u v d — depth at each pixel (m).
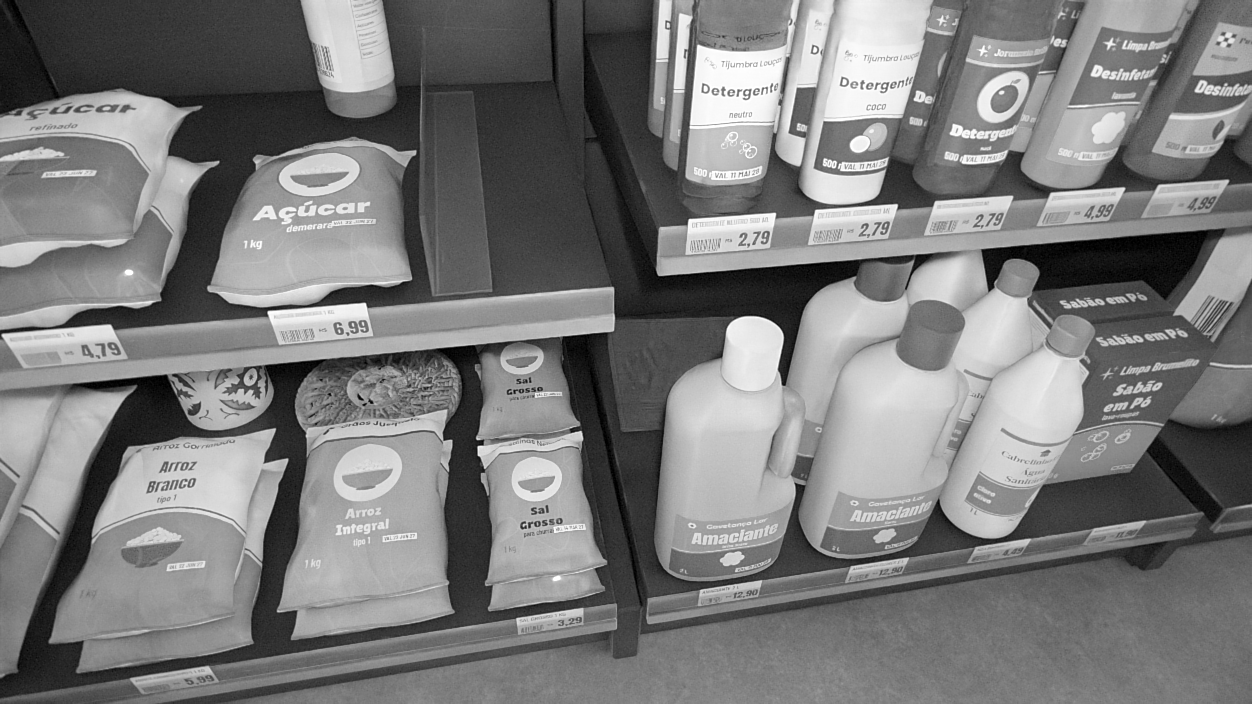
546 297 0.586
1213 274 1.041
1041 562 0.984
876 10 0.498
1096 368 0.791
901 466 0.729
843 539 0.805
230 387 0.904
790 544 0.847
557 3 0.798
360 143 0.652
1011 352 0.800
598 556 0.740
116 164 0.517
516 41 0.841
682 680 0.885
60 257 0.519
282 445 0.922
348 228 0.556
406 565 0.701
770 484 0.742
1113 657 0.926
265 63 0.807
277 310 0.562
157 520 0.721
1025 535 0.868
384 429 0.820
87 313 0.552
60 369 0.540
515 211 0.672
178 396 0.916
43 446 0.777
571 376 1.029
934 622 0.950
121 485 0.753
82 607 0.660
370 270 0.552
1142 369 0.808
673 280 1.100
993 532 0.846
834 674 0.897
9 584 0.701
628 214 1.013
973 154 0.583
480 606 0.779
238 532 0.734
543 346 0.937
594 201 0.991
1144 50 0.551
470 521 0.853
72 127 0.545
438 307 0.573
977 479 0.814
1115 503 0.907
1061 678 0.904
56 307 0.524
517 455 0.811
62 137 0.534
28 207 0.478
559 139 0.772
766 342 0.635
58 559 0.782
